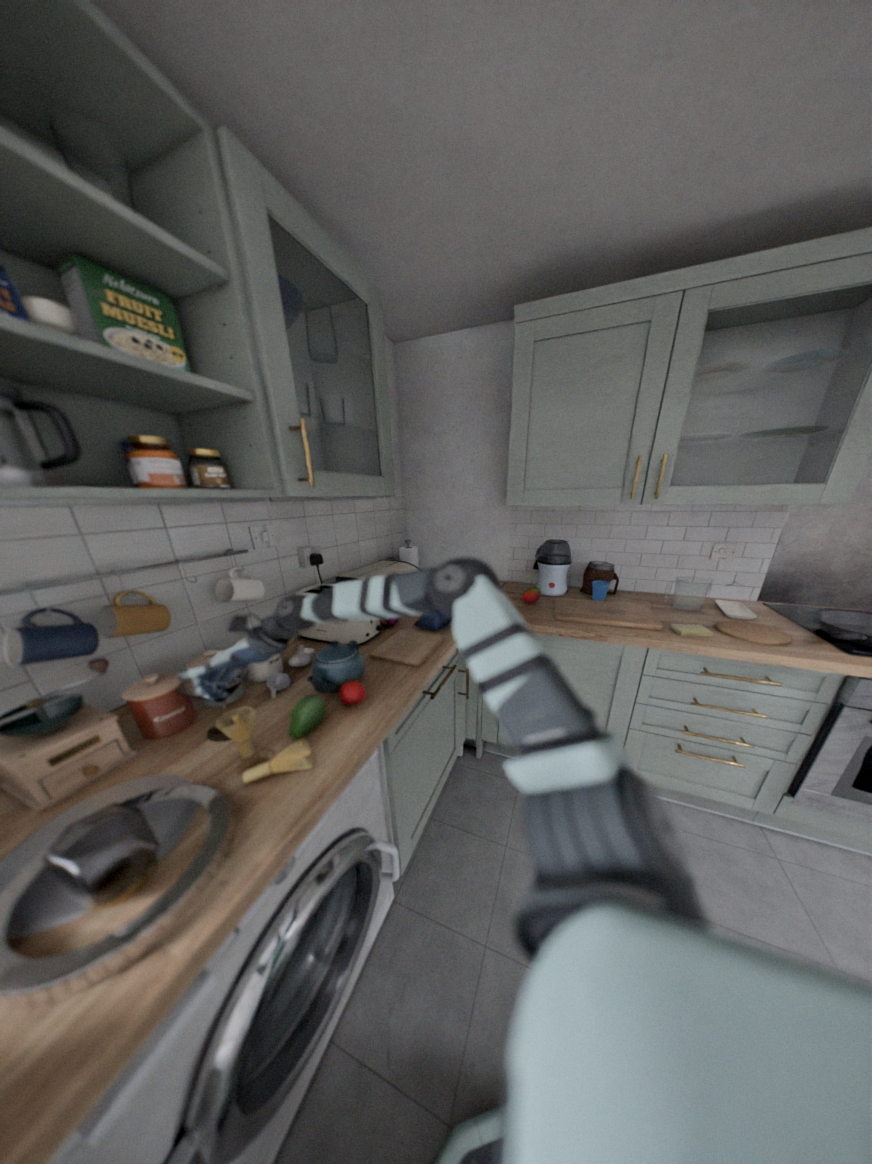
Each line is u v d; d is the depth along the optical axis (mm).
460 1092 701
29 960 320
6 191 427
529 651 309
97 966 317
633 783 249
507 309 1325
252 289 621
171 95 491
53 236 500
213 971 446
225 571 944
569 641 1210
